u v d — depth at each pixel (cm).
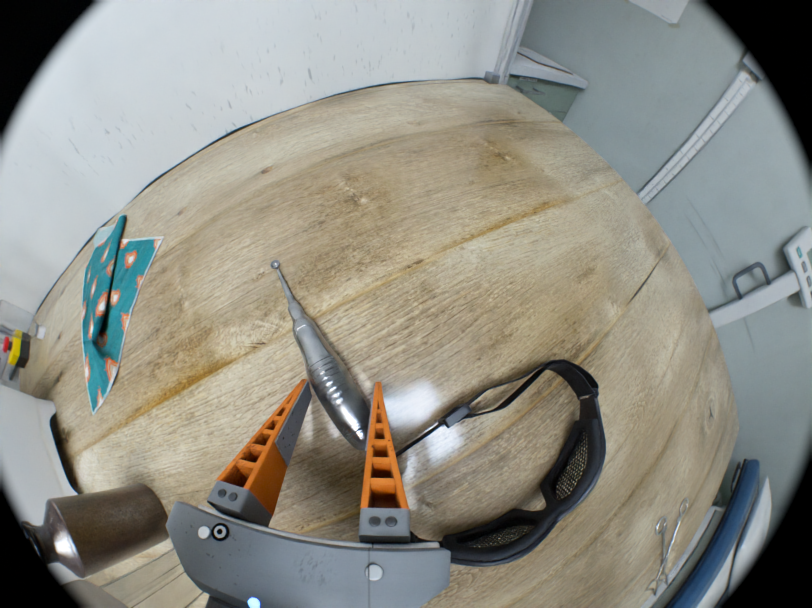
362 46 27.2
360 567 5.1
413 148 28.1
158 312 19.1
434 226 23.6
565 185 28.2
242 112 28.4
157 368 17.2
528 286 22.0
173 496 13.0
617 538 12.8
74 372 14.8
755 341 27.6
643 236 26.8
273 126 30.2
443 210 24.5
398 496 8.3
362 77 33.5
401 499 8.1
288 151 27.5
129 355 17.2
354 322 20.0
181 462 14.5
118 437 13.8
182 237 22.4
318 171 26.0
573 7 31.3
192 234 22.6
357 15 21.0
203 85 20.1
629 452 16.4
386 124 30.2
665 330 21.4
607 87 48.8
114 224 23.4
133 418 15.0
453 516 15.0
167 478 13.6
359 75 32.8
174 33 9.5
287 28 18.5
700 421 16.8
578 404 18.3
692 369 19.6
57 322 16.5
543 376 19.1
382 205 24.3
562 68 51.6
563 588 11.2
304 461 16.1
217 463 15.1
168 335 18.4
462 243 23.1
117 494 8.5
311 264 21.6
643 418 17.6
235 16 12.7
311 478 15.6
